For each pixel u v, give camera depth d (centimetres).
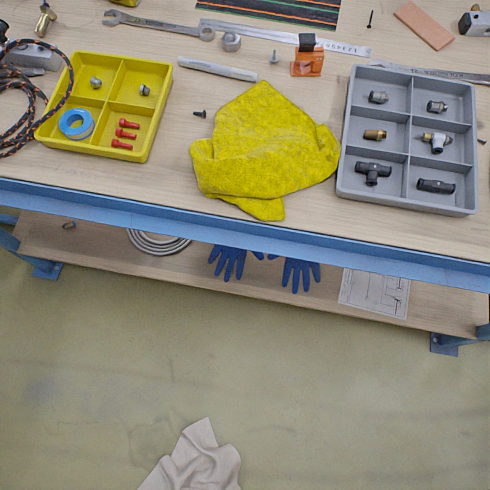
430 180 57.0
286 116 62.3
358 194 54.9
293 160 57.4
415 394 131.4
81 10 70.6
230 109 62.2
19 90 64.2
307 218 56.7
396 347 136.6
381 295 118.1
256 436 126.7
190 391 131.1
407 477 122.8
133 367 133.6
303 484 122.0
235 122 60.6
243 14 70.3
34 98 62.9
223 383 132.1
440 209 55.2
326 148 58.6
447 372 133.9
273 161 55.3
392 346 136.7
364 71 63.4
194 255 122.0
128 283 143.6
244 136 59.0
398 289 118.8
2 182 59.6
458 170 58.6
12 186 60.4
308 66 64.9
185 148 60.6
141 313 139.9
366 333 138.2
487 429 127.7
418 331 138.6
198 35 67.8
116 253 122.0
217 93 64.3
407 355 135.7
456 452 125.3
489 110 63.7
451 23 70.3
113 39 68.1
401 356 135.6
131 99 63.3
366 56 67.2
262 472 123.1
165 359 134.6
